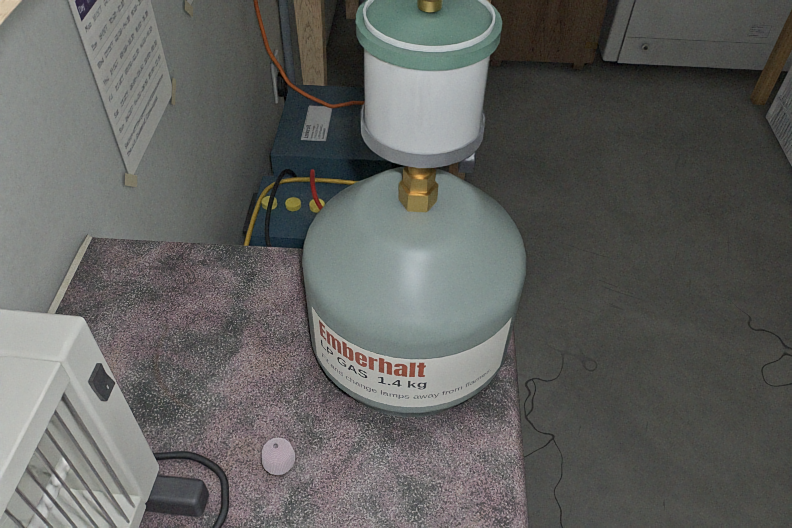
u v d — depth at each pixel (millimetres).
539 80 2651
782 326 1867
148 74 963
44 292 725
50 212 728
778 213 2173
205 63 1226
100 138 834
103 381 459
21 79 662
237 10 1418
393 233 545
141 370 688
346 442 641
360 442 641
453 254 542
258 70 1631
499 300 560
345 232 564
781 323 1874
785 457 1604
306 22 1825
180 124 1113
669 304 1909
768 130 2471
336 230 573
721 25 2543
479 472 624
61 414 462
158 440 637
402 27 433
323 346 617
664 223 2129
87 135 801
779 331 1855
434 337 544
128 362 694
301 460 628
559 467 1572
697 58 2646
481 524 592
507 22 2559
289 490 608
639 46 2621
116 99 865
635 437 1629
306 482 613
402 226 549
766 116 2518
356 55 2739
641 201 2195
